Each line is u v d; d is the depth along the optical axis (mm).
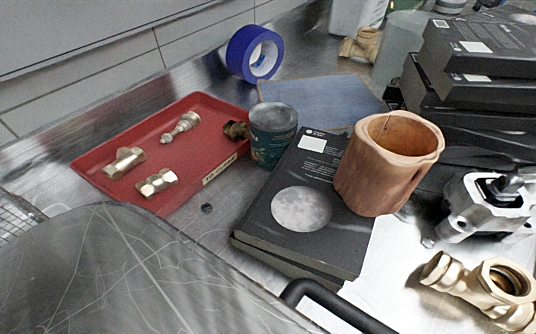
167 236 68
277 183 335
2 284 58
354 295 328
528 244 376
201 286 59
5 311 54
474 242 376
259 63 627
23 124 380
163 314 54
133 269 60
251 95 590
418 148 285
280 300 63
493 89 334
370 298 326
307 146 378
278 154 414
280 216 306
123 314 54
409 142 292
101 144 437
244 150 464
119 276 59
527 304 283
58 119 405
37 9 302
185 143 485
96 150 433
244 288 61
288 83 619
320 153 370
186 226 384
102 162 449
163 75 494
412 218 399
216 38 565
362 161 267
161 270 61
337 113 551
